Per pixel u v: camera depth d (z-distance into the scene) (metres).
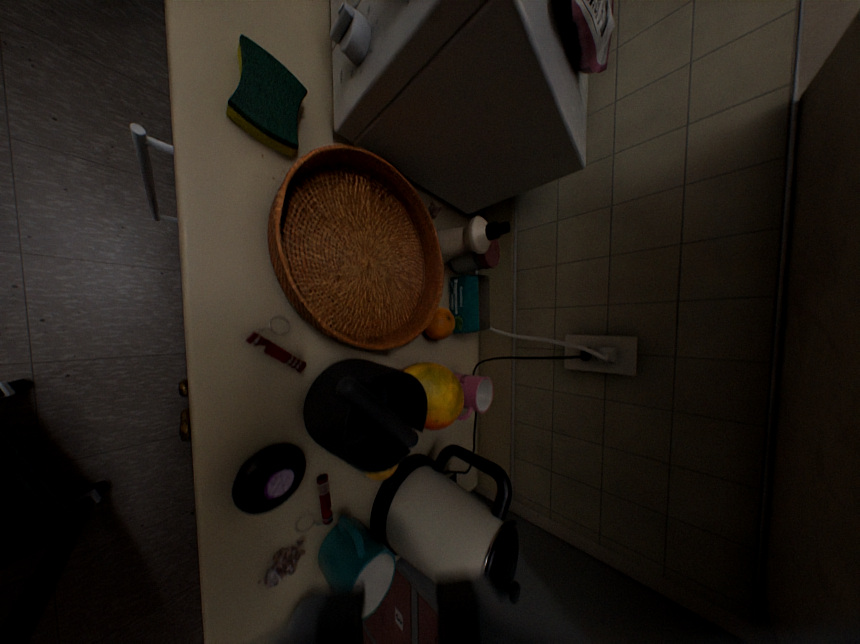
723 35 0.372
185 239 0.249
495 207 0.634
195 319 0.256
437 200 0.537
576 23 0.280
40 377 0.672
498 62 0.253
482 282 0.580
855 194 0.234
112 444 0.768
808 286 0.297
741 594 0.384
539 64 0.256
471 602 0.058
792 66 0.332
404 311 0.468
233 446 0.283
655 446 0.447
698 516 0.413
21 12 0.635
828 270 0.265
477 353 0.687
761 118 0.351
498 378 0.650
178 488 0.881
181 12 0.241
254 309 0.294
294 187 0.316
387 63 0.256
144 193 0.799
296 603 0.342
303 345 0.337
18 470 0.541
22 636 0.381
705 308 0.397
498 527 0.354
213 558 0.273
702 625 0.404
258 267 0.295
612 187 0.473
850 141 0.243
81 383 0.722
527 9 0.219
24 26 0.638
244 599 0.296
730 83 0.369
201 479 0.264
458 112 0.312
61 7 0.677
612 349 0.437
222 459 0.276
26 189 0.648
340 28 0.265
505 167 0.422
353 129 0.340
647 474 0.456
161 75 0.817
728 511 0.389
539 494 0.599
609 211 0.478
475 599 0.059
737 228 0.371
